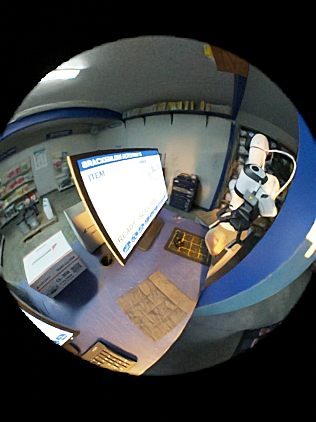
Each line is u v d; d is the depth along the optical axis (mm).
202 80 700
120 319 186
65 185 3080
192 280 331
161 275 349
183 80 827
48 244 237
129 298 258
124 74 663
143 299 263
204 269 370
